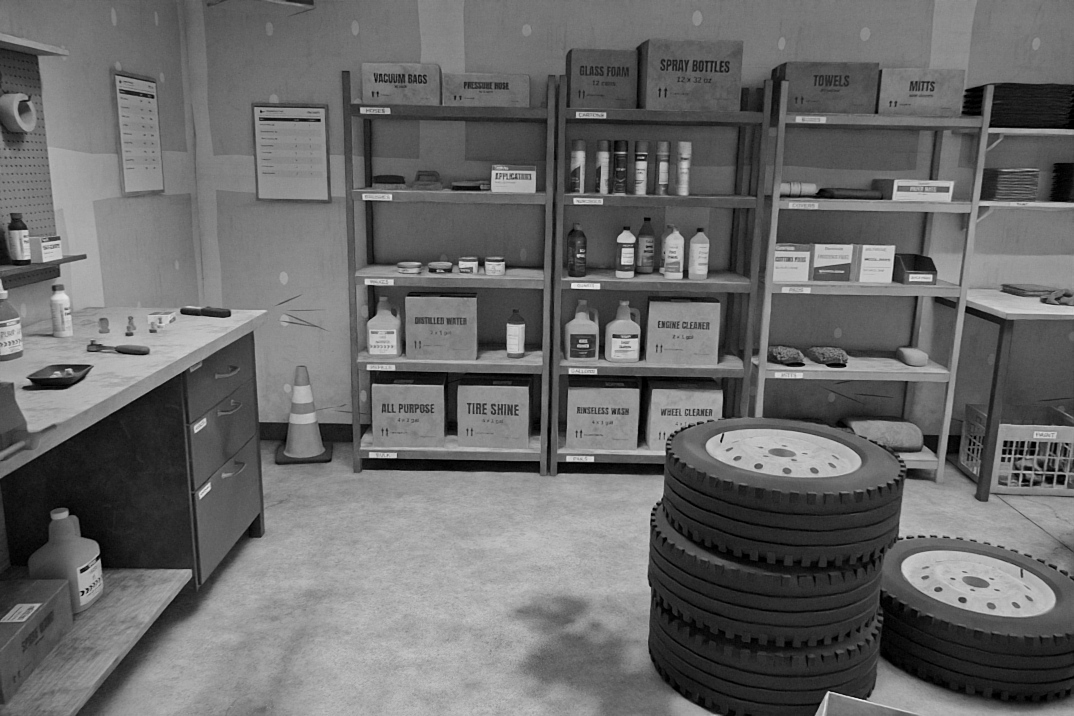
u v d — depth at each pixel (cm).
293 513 361.5
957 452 455.5
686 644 238.3
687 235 430.3
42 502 267.0
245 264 433.6
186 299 415.0
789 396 449.0
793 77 375.2
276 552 325.6
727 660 230.1
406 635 270.6
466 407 408.4
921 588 268.2
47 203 292.2
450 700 238.5
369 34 409.2
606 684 247.3
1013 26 408.4
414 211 427.7
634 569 317.7
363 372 446.2
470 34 409.2
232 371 287.9
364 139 416.9
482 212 427.8
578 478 408.2
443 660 257.5
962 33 409.0
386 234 430.3
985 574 274.8
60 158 303.8
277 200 425.2
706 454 242.2
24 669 212.2
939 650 247.6
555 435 405.4
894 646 258.2
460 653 261.4
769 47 410.5
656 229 429.7
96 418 199.3
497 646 265.5
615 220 428.7
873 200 381.7
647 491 393.7
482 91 374.9
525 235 430.4
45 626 222.5
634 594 299.3
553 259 433.1
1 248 267.6
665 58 372.0
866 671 237.4
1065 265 433.7
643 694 243.0
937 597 262.4
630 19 407.7
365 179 421.1
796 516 218.6
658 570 246.7
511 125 418.5
